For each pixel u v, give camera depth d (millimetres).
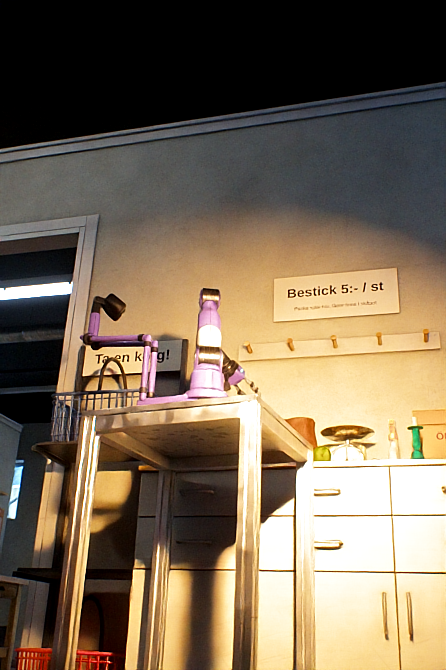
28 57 4157
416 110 3098
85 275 3185
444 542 1929
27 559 8934
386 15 3786
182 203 3223
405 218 2898
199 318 2054
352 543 1989
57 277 5358
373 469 2056
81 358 2982
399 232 2880
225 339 2888
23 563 8926
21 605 8713
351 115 3177
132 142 3432
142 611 2063
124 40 4012
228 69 4184
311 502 1943
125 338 2066
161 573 2006
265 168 3182
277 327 2849
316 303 2839
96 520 2718
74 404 2902
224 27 3900
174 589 2064
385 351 2676
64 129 4461
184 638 2002
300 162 3146
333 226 2971
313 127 3205
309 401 2690
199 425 1683
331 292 2841
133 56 4119
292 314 2846
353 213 2971
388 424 2431
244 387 2782
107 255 3213
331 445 2601
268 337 2842
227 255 3048
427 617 1866
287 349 2782
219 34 3951
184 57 4111
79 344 3045
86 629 2561
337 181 3055
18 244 3418
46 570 2359
